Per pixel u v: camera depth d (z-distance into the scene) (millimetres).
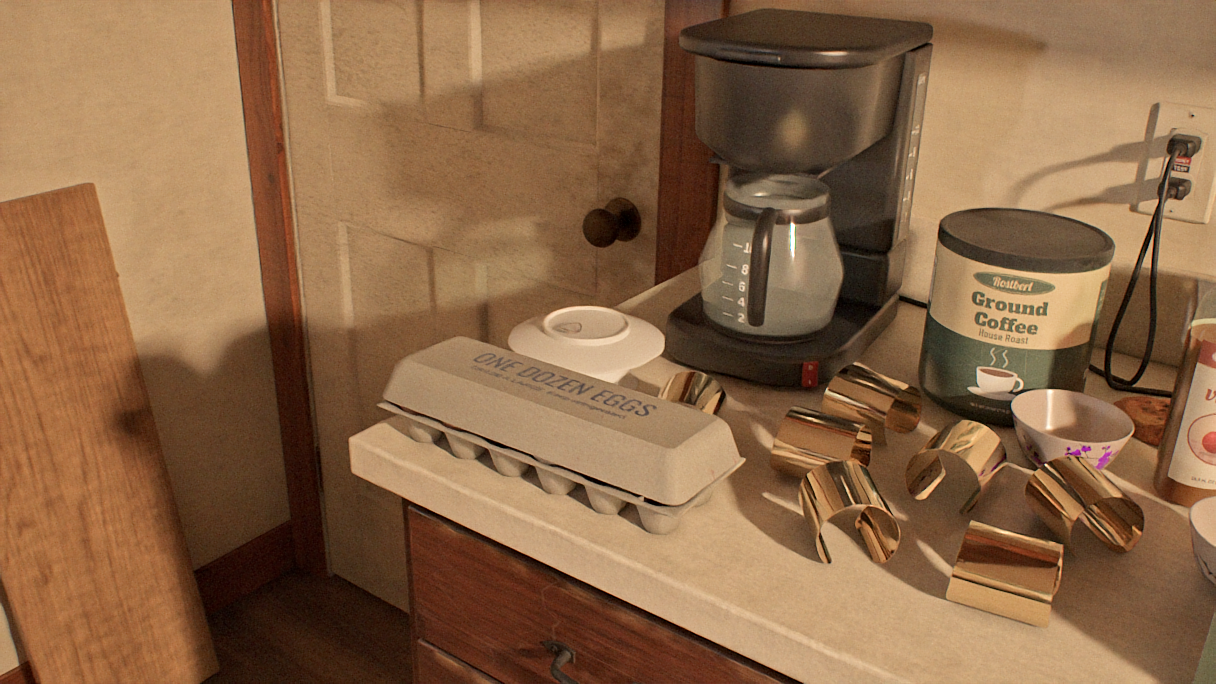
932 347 1026
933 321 1022
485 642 977
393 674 2016
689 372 971
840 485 801
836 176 1125
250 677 1998
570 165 1554
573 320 1055
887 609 752
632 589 804
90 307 1736
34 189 1668
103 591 1804
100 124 1727
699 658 823
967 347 986
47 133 1661
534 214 1625
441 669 1033
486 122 1640
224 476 2114
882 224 1117
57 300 1692
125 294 1841
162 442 1978
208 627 1976
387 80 1737
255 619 2151
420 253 1820
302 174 1920
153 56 1771
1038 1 1113
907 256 1266
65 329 1707
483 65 1608
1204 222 1081
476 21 1583
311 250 1973
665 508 799
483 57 1603
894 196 1105
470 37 1591
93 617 1794
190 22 1809
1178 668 699
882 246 1126
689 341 1081
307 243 1974
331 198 1893
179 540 1910
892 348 1158
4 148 1614
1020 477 918
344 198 1873
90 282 1732
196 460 2050
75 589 1764
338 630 2127
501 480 898
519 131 1605
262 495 2206
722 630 763
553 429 842
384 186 1802
